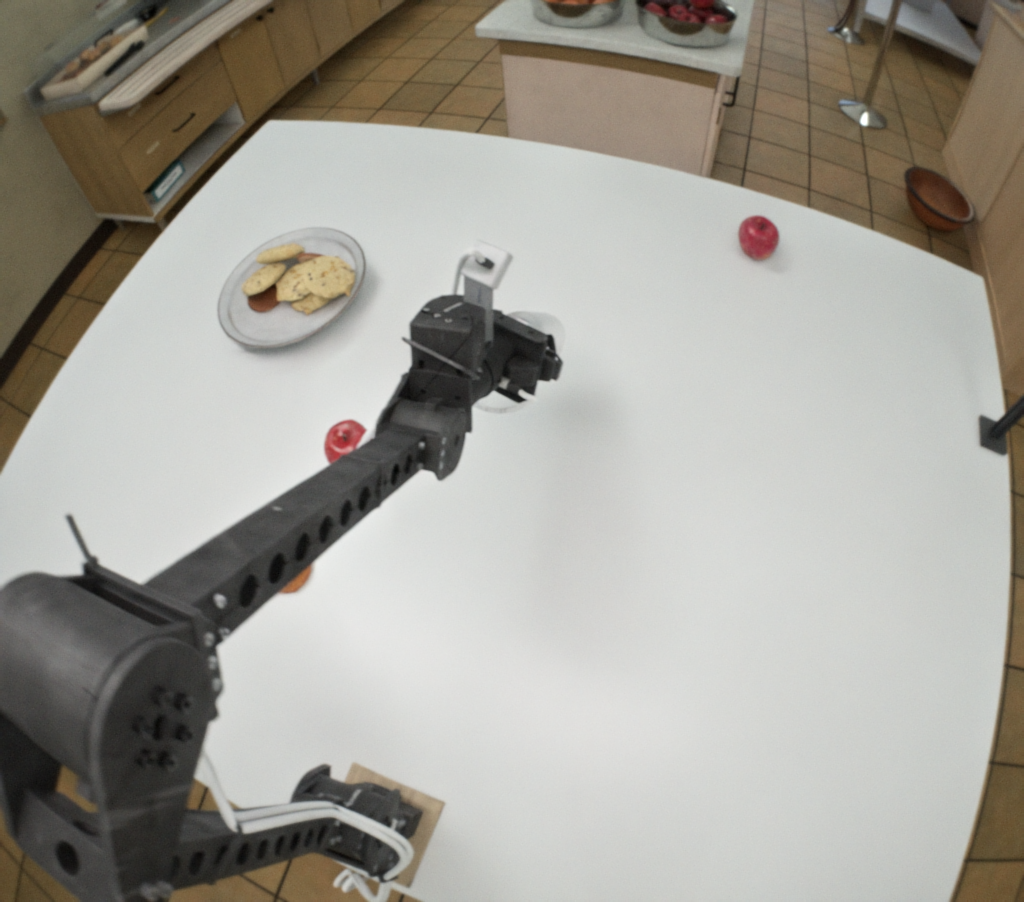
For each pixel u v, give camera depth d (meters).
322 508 0.335
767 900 0.533
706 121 1.439
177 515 0.810
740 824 0.586
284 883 1.206
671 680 0.677
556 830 0.601
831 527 0.752
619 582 0.739
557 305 0.949
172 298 1.028
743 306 0.935
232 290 0.968
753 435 0.824
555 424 0.848
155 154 2.046
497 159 1.147
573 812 0.610
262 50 2.358
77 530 0.206
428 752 0.651
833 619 0.694
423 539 0.778
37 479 0.855
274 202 1.138
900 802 0.567
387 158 1.177
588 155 1.142
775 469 0.798
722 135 2.497
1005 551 0.707
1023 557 1.485
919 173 2.190
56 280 2.228
